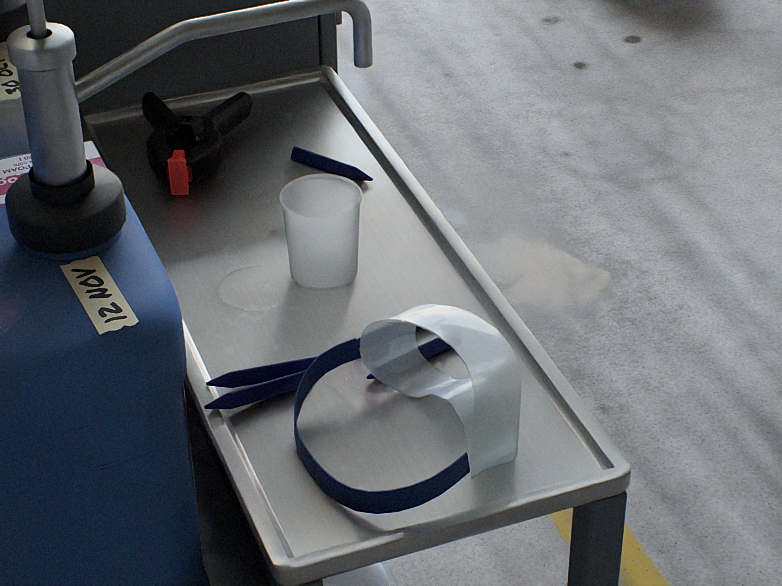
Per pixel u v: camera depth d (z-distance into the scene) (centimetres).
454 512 114.0
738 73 312.6
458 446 120.8
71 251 106.1
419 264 139.9
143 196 149.3
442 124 298.2
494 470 118.6
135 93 165.5
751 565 207.1
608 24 330.0
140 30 161.9
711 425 229.2
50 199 105.8
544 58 318.5
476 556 208.9
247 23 105.6
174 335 103.4
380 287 137.3
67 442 102.5
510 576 206.0
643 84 309.5
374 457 119.9
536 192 279.1
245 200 148.5
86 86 103.6
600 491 116.7
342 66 316.7
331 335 132.0
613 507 118.6
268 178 151.5
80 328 101.2
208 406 122.6
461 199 277.5
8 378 98.4
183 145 152.9
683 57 318.2
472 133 295.4
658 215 272.8
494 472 118.4
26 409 99.4
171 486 109.3
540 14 334.0
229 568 130.3
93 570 109.4
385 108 303.2
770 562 207.5
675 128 296.0
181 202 148.4
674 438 227.0
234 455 119.1
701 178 282.1
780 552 208.9
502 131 295.9
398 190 149.6
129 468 106.0
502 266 261.3
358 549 111.1
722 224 270.4
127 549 109.7
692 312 250.7
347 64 317.4
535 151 290.1
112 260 107.0
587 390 235.7
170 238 143.6
